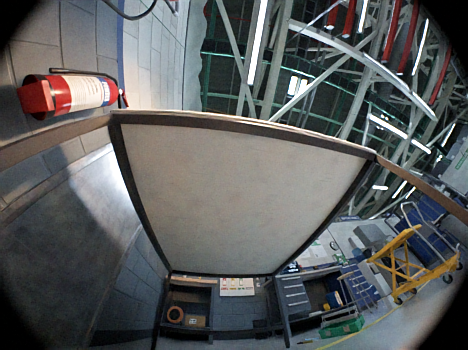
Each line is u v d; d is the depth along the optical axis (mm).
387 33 1901
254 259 1079
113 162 747
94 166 589
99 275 575
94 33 351
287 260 1123
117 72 591
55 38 208
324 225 779
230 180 586
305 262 2685
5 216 162
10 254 158
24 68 158
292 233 854
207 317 1645
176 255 1027
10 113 160
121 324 637
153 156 513
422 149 2913
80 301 393
